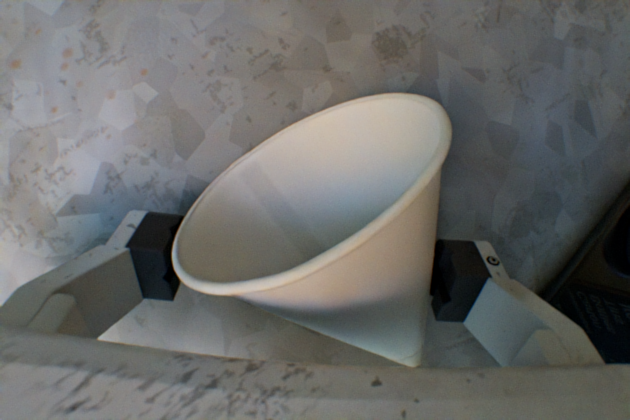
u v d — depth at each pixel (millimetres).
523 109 128
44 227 103
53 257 104
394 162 102
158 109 106
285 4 110
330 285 61
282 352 120
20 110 99
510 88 126
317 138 111
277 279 54
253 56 110
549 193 133
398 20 117
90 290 72
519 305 78
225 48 108
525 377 53
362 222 117
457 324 131
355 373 52
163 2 103
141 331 111
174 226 88
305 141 112
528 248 133
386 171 105
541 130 130
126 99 104
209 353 116
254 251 104
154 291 87
